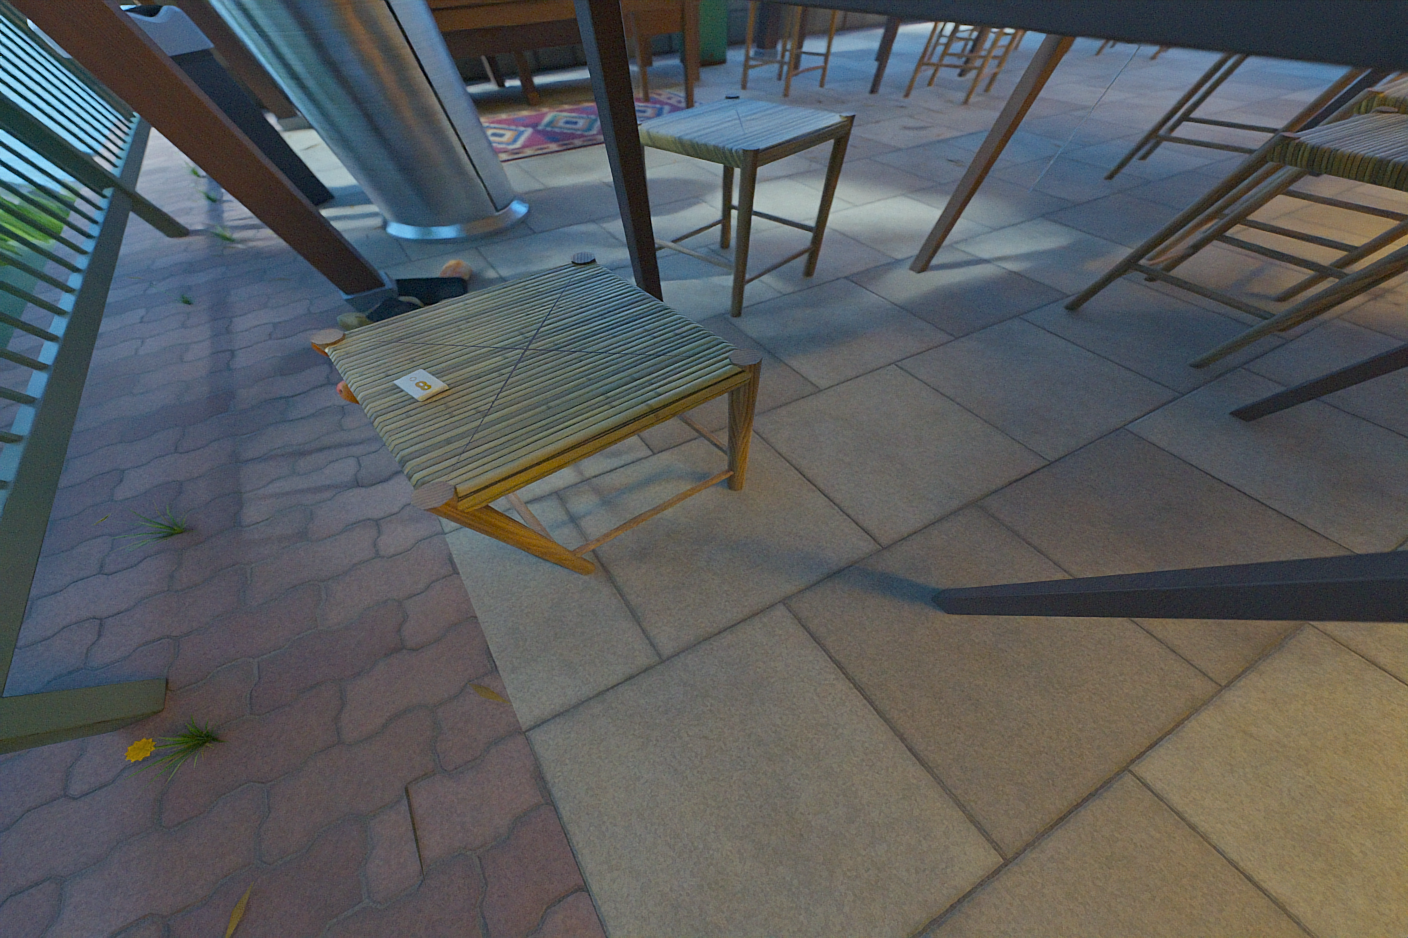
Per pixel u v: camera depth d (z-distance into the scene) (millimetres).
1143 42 143
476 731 461
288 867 398
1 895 392
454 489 254
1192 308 887
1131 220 1130
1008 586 417
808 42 2711
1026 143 1502
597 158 1531
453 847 404
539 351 336
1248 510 597
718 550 583
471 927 371
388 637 524
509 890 385
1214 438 677
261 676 501
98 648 526
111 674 507
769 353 836
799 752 441
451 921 374
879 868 387
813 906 373
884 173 1373
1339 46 117
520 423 289
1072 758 432
